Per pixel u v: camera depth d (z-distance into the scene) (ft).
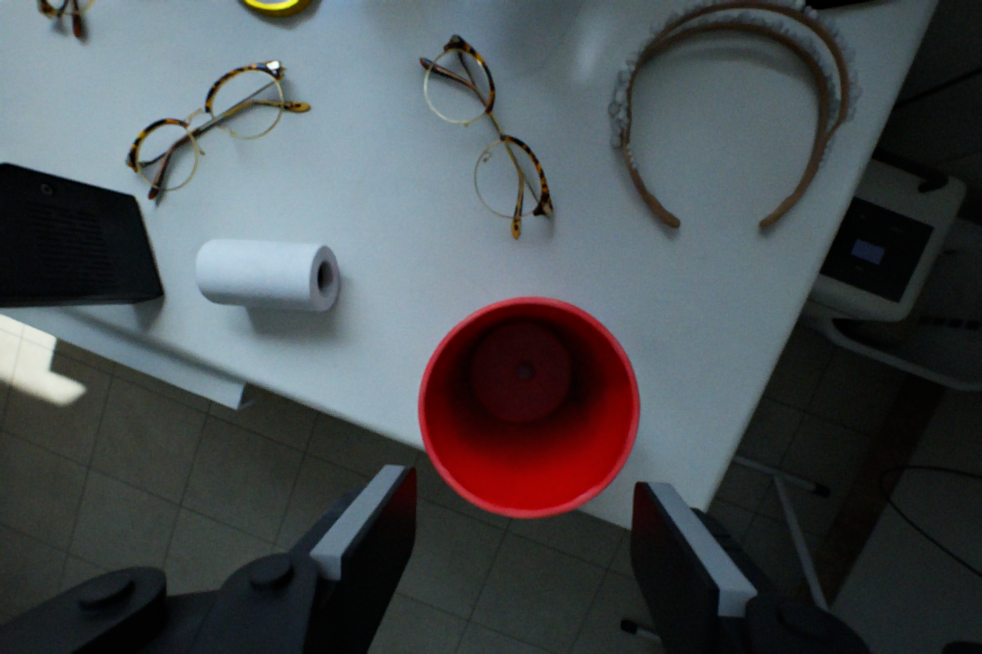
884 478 3.409
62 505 4.149
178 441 4.002
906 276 1.866
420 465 3.880
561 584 3.912
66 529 4.173
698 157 0.858
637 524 0.288
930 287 3.324
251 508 4.024
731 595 0.177
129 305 0.961
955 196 1.827
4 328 4.001
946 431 3.121
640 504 0.283
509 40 0.858
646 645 3.922
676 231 0.875
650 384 0.908
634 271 0.887
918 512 3.099
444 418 0.695
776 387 3.623
